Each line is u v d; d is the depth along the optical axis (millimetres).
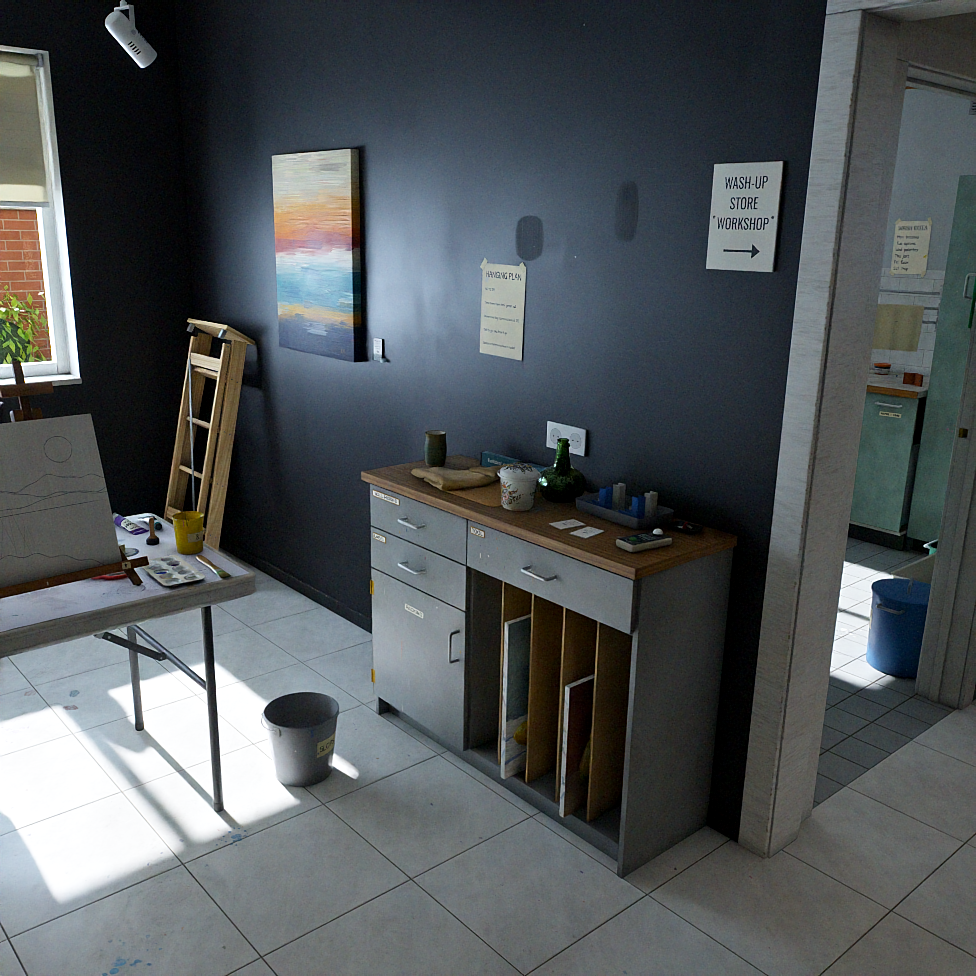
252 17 3992
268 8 3887
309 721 3091
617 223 2690
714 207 2432
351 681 3630
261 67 4003
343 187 3620
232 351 4389
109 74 4381
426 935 2336
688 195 2495
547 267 2927
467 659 2908
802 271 2265
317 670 3714
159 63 4515
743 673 2613
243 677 3645
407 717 3322
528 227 2961
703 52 2392
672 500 2703
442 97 3167
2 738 3184
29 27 4129
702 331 2532
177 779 2969
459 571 2846
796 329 2302
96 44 4318
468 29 3020
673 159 2513
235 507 4895
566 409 2965
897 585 3818
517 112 2916
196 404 4728
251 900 2445
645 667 2410
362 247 3658
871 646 3825
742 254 2392
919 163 5362
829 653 2687
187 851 2630
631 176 2626
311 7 3655
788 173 2271
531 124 2880
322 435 4115
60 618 2323
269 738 2931
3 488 2322
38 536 2364
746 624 2578
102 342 4623
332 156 3642
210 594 2562
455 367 3347
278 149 4007
